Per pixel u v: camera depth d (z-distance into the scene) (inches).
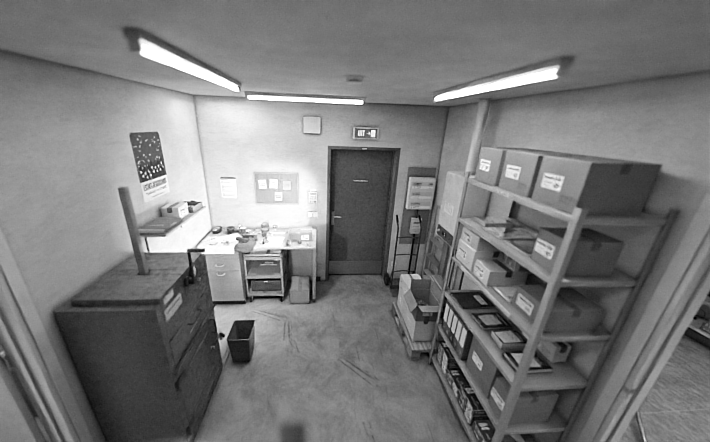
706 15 25.02
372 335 124.13
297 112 131.75
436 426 87.25
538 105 80.53
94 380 66.83
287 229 151.12
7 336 53.27
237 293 137.29
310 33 34.23
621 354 57.99
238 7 27.22
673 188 49.70
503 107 95.86
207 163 136.84
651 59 39.96
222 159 136.73
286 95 104.80
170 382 68.95
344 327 128.37
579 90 67.85
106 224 75.03
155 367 66.89
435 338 106.63
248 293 139.81
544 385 62.91
